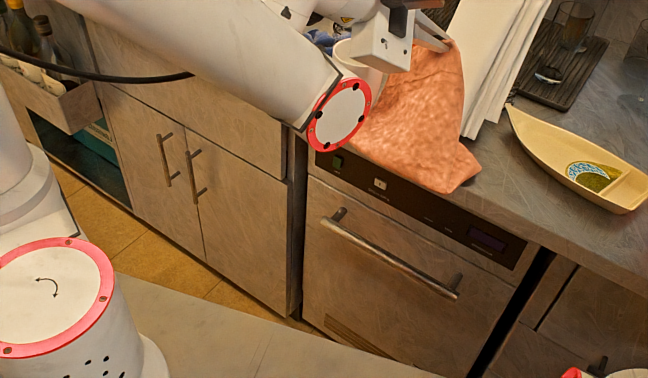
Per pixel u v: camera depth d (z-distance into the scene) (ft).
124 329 1.564
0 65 4.458
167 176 4.251
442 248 3.171
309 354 2.088
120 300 1.527
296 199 3.769
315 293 4.423
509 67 2.568
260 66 1.303
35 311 1.389
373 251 3.263
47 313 1.387
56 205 1.718
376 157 2.589
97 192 6.184
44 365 1.349
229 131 3.596
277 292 4.577
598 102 3.081
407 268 3.175
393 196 3.151
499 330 5.221
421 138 2.474
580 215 2.422
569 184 2.497
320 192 3.571
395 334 4.037
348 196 3.427
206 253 5.011
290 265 4.300
